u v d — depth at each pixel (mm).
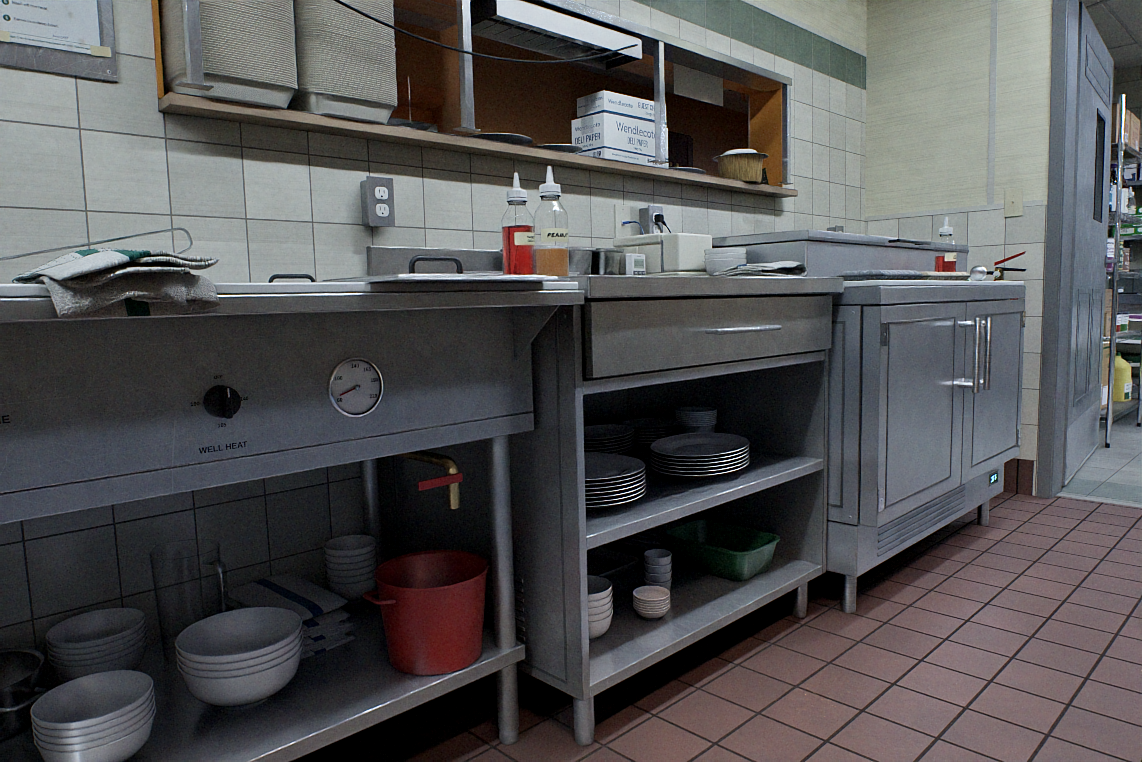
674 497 1659
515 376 1387
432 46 4335
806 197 3221
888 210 3522
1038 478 3164
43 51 1352
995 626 1955
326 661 1429
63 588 1430
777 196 3033
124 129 1456
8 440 866
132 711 1074
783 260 2066
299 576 1758
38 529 1397
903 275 2013
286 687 1333
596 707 1624
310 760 1453
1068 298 3146
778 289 1723
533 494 1462
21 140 1343
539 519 1456
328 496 1797
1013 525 2798
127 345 947
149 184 1492
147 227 1495
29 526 1386
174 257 814
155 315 820
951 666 1752
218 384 1026
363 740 1519
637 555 2153
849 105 3438
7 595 1368
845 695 1641
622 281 1363
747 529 2084
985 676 1700
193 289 843
